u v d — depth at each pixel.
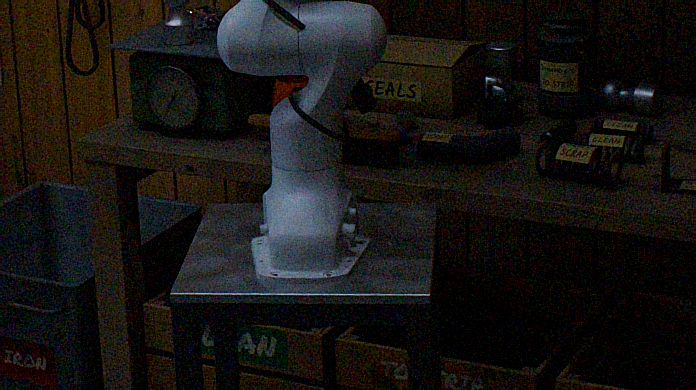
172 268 3.797
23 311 3.571
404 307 2.545
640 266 3.503
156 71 3.310
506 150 3.071
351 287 2.578
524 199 2.880
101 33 4.102
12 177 4.364
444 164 3.072
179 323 2.619
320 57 2.615
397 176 3.031
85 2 3.999
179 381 2.644
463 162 3.075
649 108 3.219
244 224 2.864
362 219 2.845
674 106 3.288
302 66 2.632
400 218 2.836
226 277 2.652
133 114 3.392
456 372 3.066
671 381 3.284
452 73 3.286
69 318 3.508
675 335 3.257
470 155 3.049
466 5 3.573
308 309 2.575
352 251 2.689
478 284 3.465
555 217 2.857
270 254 2.642
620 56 3.418
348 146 3.100
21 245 4.042
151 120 3.370
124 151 3.312
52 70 4.210
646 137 3.079
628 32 3.397
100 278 3.427
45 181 4.108
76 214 4.064
